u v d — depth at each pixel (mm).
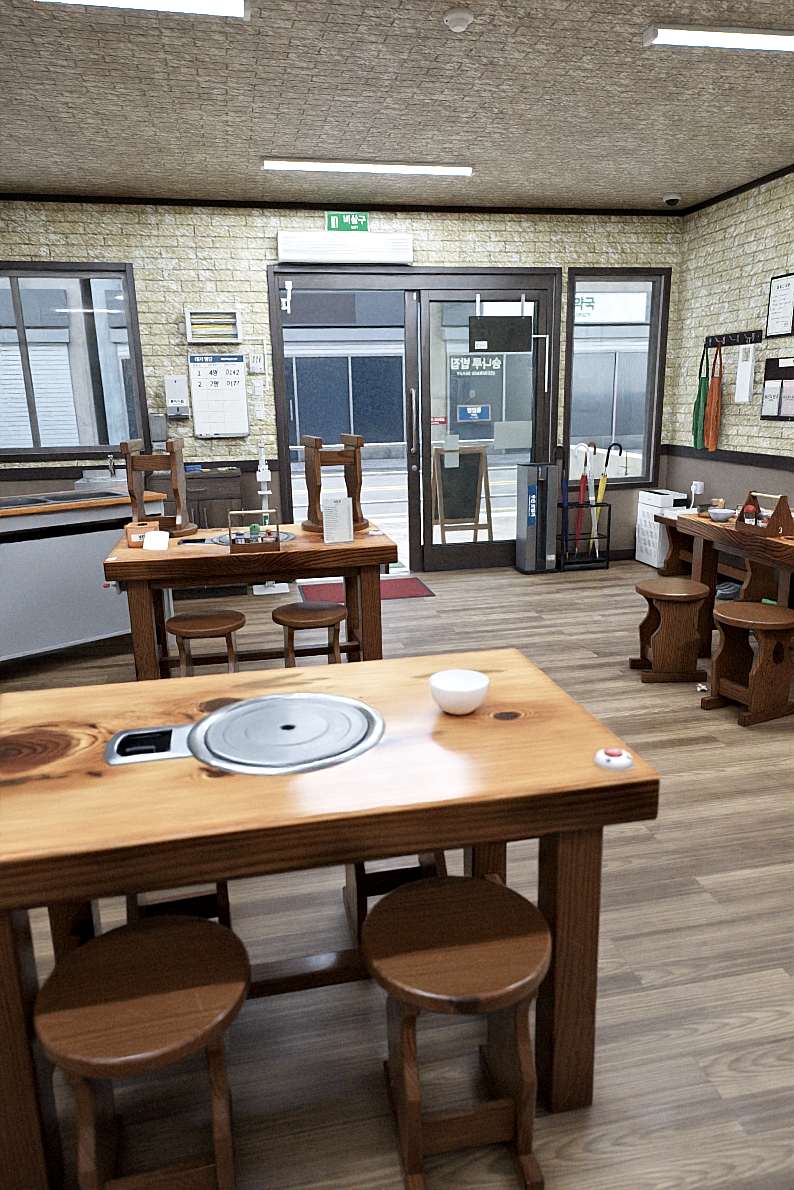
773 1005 1808
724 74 3354
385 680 1808
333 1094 1602
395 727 1553
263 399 5609
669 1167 1443
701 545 3975
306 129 3893
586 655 4176
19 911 1274
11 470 5371
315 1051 1705
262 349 5529
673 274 5996
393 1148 1487
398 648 4359
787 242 4872
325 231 5306
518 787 1308
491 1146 1487
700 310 5775
